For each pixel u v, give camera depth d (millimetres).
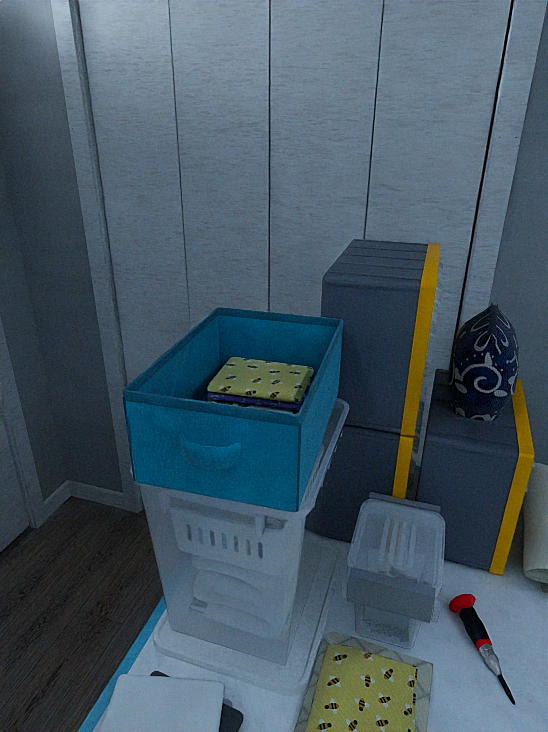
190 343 725
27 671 1675
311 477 738
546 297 1448
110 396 2104
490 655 745
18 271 1967
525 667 748
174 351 678
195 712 656
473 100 1323
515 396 952
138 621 1842
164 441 584
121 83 1593
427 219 1474
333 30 1358
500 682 722
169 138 1616
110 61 1576
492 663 738
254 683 721
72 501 2414
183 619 805
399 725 651
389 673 712
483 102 1318
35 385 2139
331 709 655
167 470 600
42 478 2261
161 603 845
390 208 1494
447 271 1515
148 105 1594
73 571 2043
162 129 1611
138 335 1967
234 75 1480
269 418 530
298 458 542
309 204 1562
